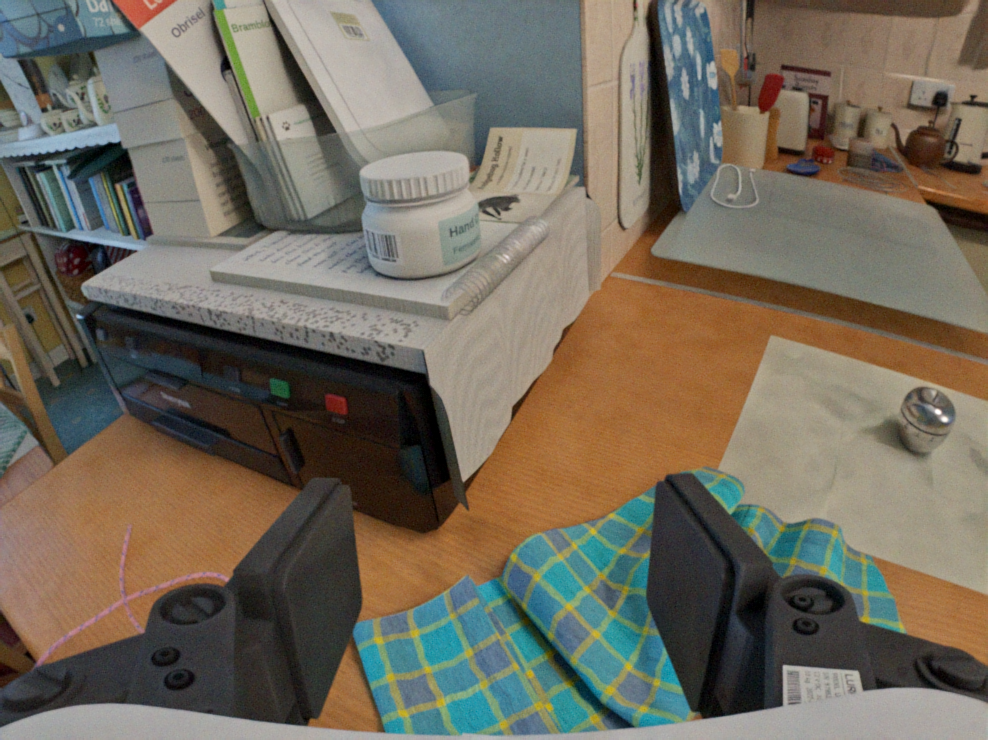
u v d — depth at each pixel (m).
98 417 2.097
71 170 1.620
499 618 0.363
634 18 0.648
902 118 1.580
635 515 0.426
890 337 0.619
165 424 0.498
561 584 0.347
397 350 0.345
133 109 0.461
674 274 0.786
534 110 0.618
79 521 0.446
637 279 0.775
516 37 0.573
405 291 0.378
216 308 0.407
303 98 0.519
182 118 0.455
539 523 0.435
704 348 0.624
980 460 0.431
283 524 0.084
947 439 0.461
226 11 0.419
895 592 0.339
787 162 1.346
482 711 0.302
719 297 0.722
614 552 0.401
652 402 0.550
